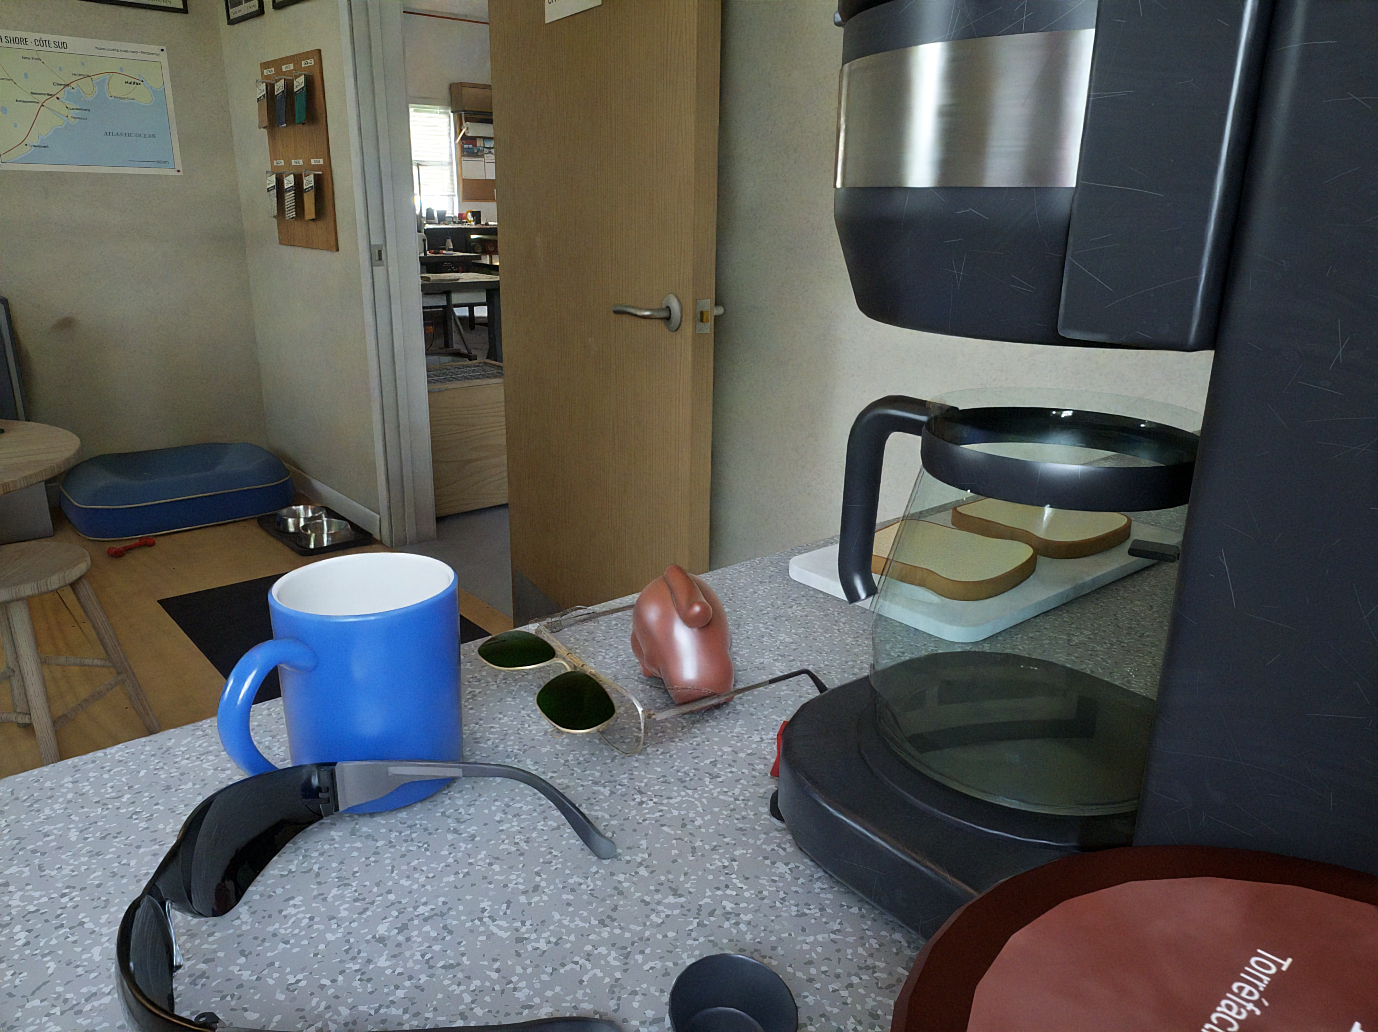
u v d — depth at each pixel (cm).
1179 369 133.4
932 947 15.6
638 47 172.6
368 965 35.6
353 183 316.7
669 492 184.8
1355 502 22.9
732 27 183.6
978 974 15.2
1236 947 15.8
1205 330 25.1
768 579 72.2
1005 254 29.9
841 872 39.0
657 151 171.8
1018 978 15.1
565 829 43.3
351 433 358.8
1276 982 15.1
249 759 39.9
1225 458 24.9
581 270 204.7
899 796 39.4
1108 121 25.8
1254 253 23.7
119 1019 33.2
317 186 338.8
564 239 209.9
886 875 37.0
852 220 34.6
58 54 355.7
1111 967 15.3
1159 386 135.8
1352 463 22.8
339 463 373.0
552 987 34.7
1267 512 24.4
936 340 161.8
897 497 173.6
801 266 181.1
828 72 168.8
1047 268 29.5
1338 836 24.4
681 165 165.7
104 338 384.8
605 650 60.5
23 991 34.4
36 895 39.0
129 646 270.0
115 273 382.2
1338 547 23.3
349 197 324.0
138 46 370.2
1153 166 25.1
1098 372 142.0
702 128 161.2
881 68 31.8
